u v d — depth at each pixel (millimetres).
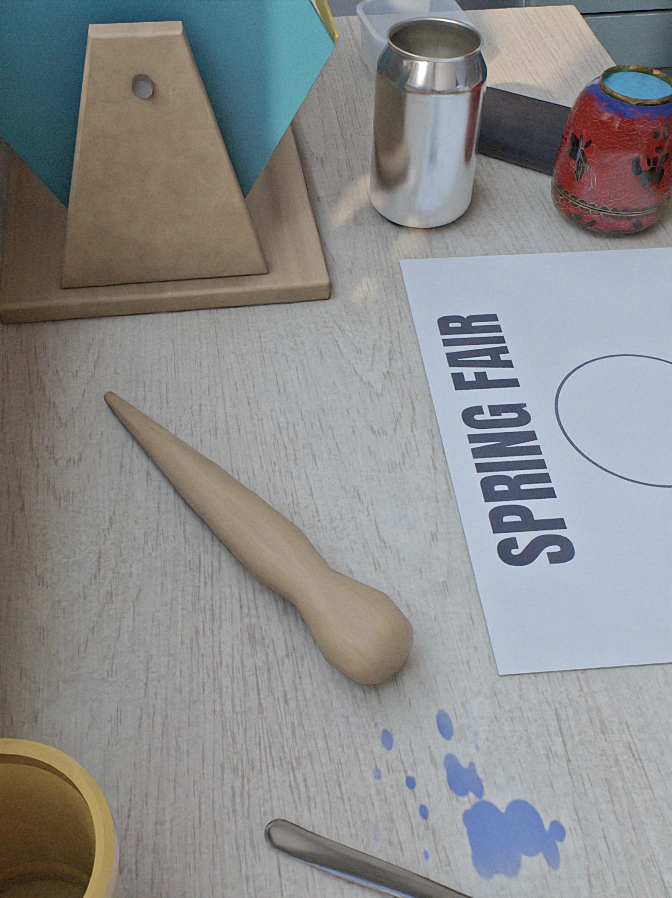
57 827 343
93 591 475
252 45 548
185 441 541
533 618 468
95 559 487
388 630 418
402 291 632
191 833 399
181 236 589
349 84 809
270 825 397
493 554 493
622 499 519
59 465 527
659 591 480
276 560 453
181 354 588
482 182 717
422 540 499
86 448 536
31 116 557
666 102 622
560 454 539
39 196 668
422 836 400
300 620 466
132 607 469
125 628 461
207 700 438
